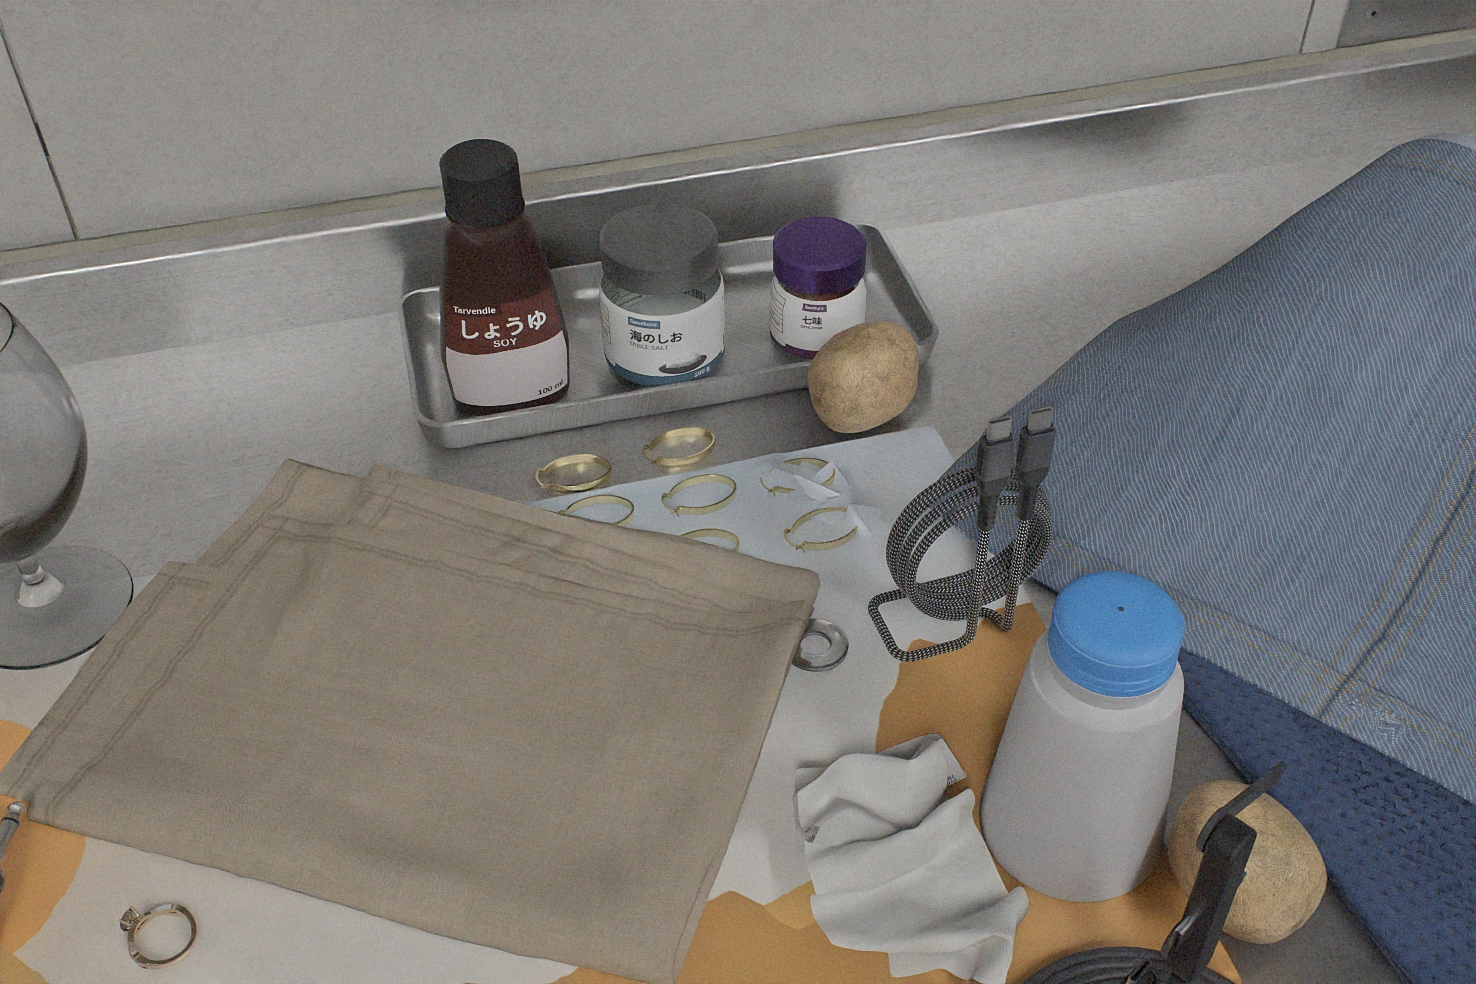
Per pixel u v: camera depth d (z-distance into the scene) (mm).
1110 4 774
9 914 518
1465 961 497
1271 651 586
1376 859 524
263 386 714
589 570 620
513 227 634
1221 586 609
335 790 541
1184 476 637
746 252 763
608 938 492
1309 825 534
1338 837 530
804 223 701
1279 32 814
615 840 525
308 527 642
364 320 749
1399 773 549
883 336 663
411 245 732
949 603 607
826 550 636
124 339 724
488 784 543
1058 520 640
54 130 673
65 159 683
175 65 668
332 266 728
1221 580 611
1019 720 494
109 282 703
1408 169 662
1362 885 517
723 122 759
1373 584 602
